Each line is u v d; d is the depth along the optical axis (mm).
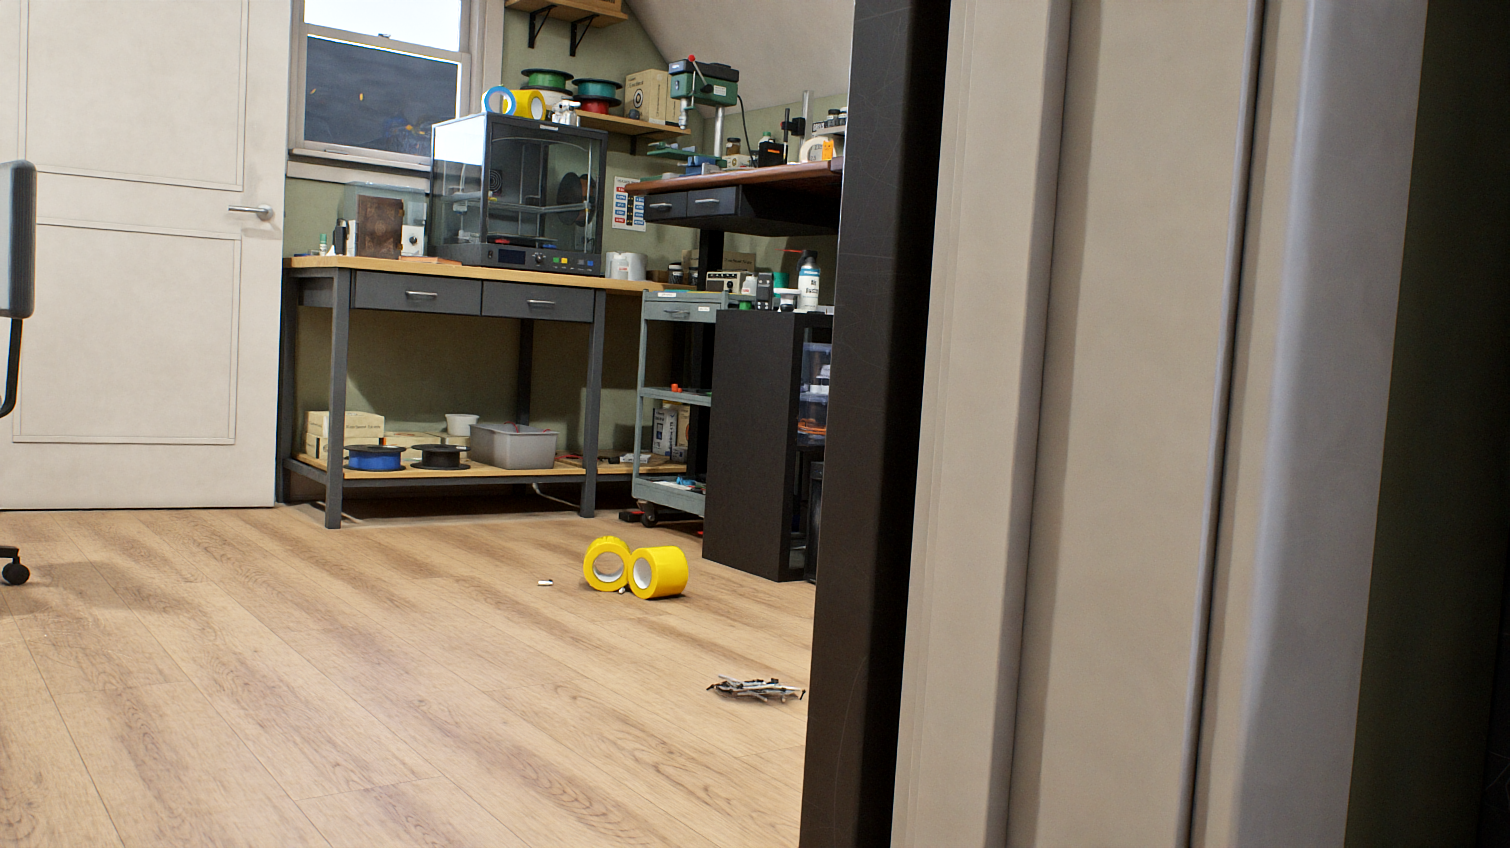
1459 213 461
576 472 4424
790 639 2874
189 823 1665
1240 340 381
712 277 4367
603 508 4728
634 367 5250
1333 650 407
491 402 4885
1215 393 382
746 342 3648
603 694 2358
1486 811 411
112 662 2368
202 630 2637
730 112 5164
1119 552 410
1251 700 381
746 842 1715
